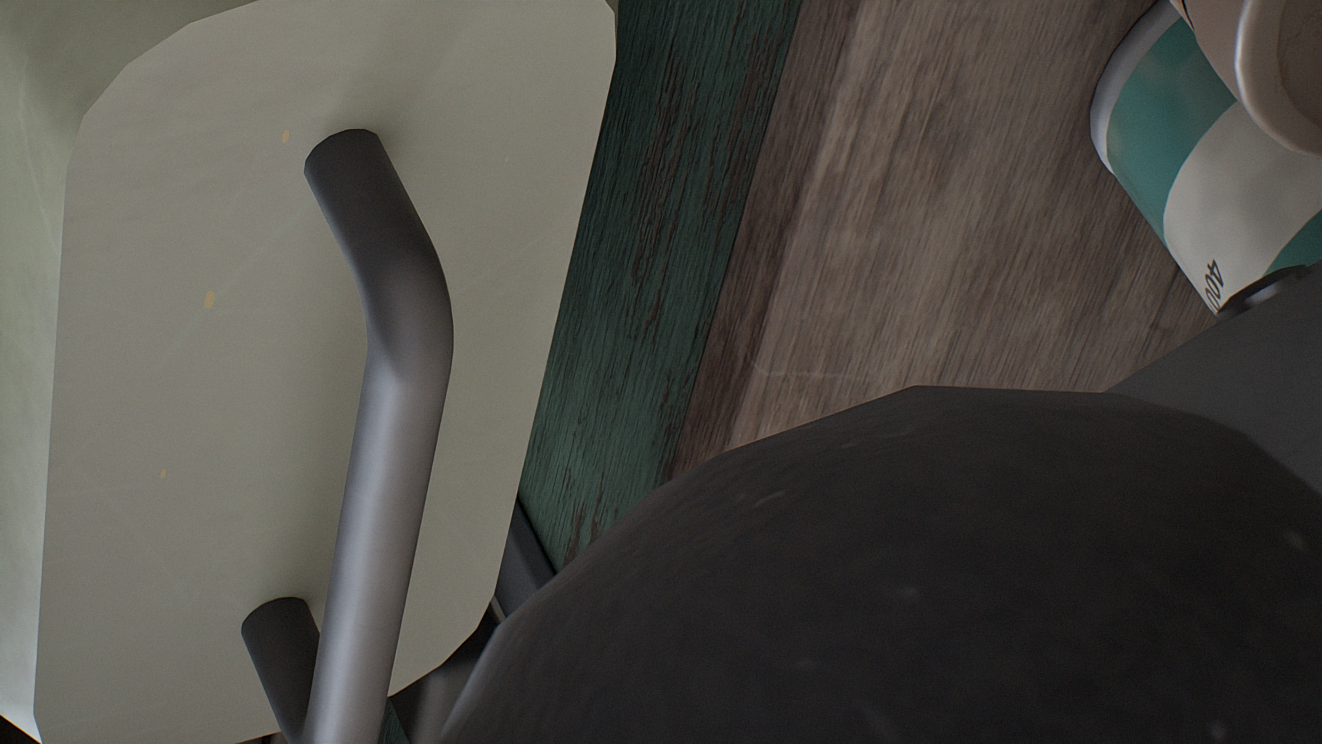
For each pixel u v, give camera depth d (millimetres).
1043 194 592
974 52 552
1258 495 56
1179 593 53
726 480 59
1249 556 54
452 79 519
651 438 681
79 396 540
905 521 55
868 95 549
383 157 516
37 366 536
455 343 571
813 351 600
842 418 61
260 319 544
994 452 57
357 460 522
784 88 565
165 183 510
